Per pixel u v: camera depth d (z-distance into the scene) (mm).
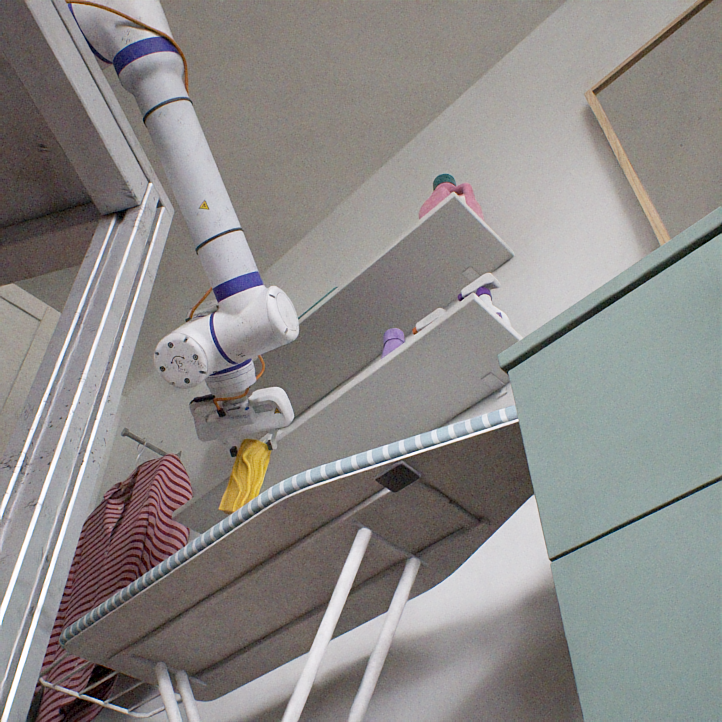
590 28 1970
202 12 2157
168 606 1275
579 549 647
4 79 593
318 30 2194
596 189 1609
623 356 721
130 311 569
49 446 447
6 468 445
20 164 642
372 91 2319
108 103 607
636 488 637
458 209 1615
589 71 1867
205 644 1366
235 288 1304
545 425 749
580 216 1602
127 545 2009
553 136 1836
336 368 1929
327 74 2282
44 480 428
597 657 586
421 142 2367
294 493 1072
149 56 1265
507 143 1979
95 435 484
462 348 1432
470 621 1267
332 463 1059
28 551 399
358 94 2325
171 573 1206
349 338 1860
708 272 698
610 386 714
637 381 694
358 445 1619
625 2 1909
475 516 1111
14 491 435
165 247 2700
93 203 662
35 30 531
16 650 383
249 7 2149
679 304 704
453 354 1442
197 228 1303
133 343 560
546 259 1612
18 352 2146
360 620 1314
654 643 559
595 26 1956
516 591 1229
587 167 1672
